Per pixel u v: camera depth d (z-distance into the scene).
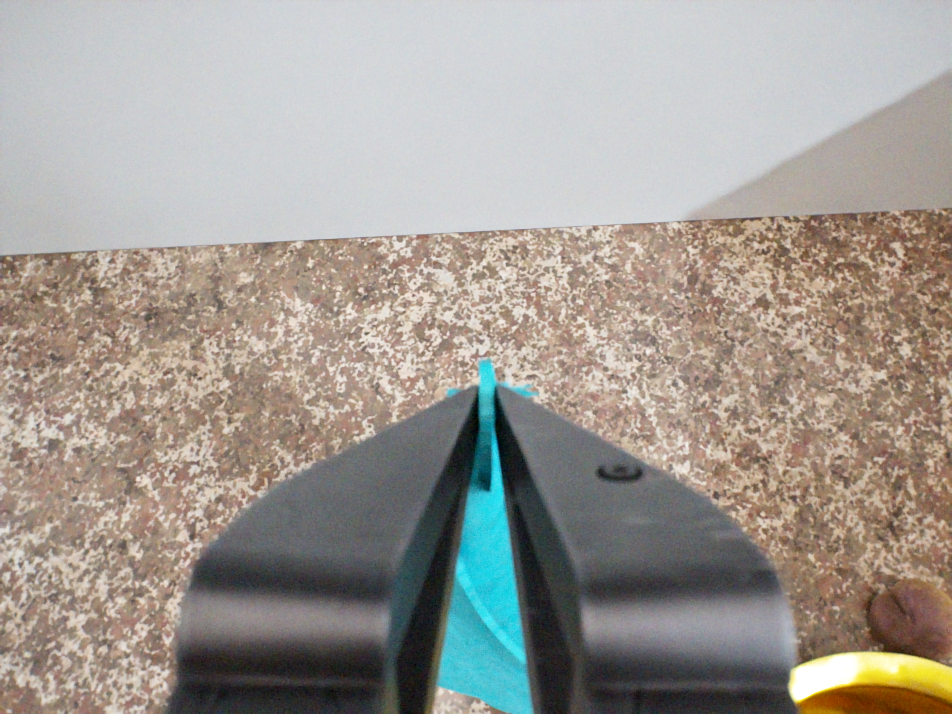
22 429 0.627
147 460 0.614
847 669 0.438
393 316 0.661
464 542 0.185
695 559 0.074
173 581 0.576
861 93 0.552
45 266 0.690
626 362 0.639
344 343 0.652
